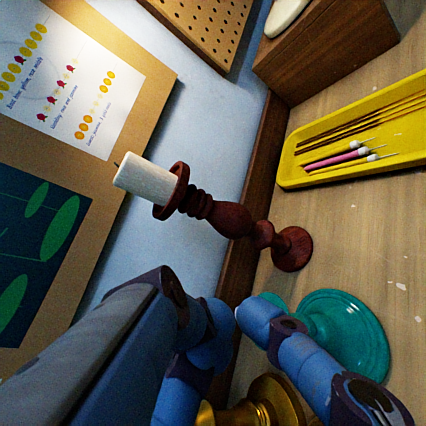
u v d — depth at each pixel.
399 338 0.201
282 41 0.360
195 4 0.358
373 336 0.209
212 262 0.354
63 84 0.254
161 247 0.311
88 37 0.274
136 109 0.300
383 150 0.276
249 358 0.325
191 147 0.354
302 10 0.327
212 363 0.082
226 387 0.328
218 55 0.375
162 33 0.345
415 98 0.266
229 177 0.390
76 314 0.249
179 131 0.344
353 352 0.212
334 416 0.059
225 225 0.257
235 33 0.404
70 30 0.264
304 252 0.306
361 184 0.285
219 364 0.084
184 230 0.333
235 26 0.406
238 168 0.404
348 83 0.372
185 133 0.350
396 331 0.204
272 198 0.423
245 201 0.384
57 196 0.241
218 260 0.361
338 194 0.307
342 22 0.316
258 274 0.377
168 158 0.330
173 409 0.070
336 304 0.245
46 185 0.236
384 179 0.263
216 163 0.378
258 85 0.458
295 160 0.406
